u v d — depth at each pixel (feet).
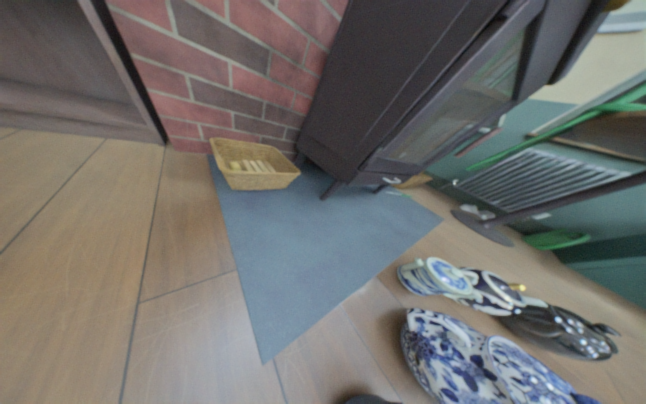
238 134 1.790
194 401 0.474
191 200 1.159
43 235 0.692
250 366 0.570
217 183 1.421
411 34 0.770
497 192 3.982
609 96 2.862
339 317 0.812
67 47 1.303
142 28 0.933
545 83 1.143
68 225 0.757
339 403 0.566
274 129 1.926
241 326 0.655
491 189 3.838
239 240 0.990
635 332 1.669
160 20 0.933
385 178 1.614
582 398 0.432
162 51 1.039
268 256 0.962
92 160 1.169
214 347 0.580
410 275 1.086
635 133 1.754
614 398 0.941
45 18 1.164
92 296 0.586
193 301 0.672
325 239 1.266
